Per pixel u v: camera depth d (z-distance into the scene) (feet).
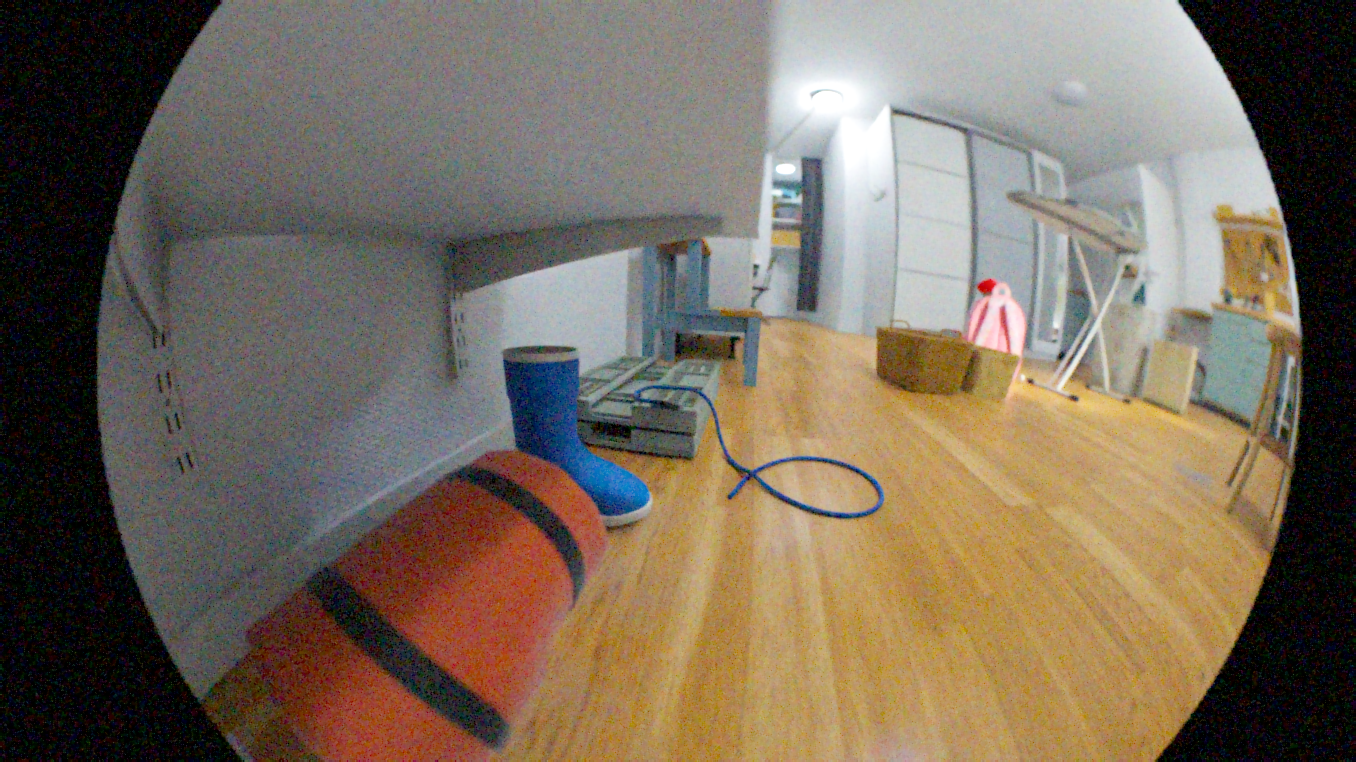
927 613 0.633
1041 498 1.004
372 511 0.689
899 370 3.268
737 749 0.354
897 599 0.714
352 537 0.583
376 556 0.298
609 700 0.457
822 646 0.605
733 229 1.012
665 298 4.366
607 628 0.663
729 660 0.588
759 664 0.572
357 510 0.630
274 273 0.355
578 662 0.545
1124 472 0.908
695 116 0.331
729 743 0.369
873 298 9.084
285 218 0.279
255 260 0.281
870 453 1.710
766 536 1.073
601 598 0.763
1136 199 3.239
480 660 0.284
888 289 7.929
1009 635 0.445
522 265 1.004
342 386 0.639
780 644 0.628
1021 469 1.310
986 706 0.283
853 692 0.455
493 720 0.226
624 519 1.069
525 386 1.002
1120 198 4.000
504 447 1.474
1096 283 6.208
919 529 1.018
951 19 2.868
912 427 2.079
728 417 2.285
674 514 1.197
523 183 0.525
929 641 0.539
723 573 0.896
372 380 0.761
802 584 0.834
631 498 1.079
